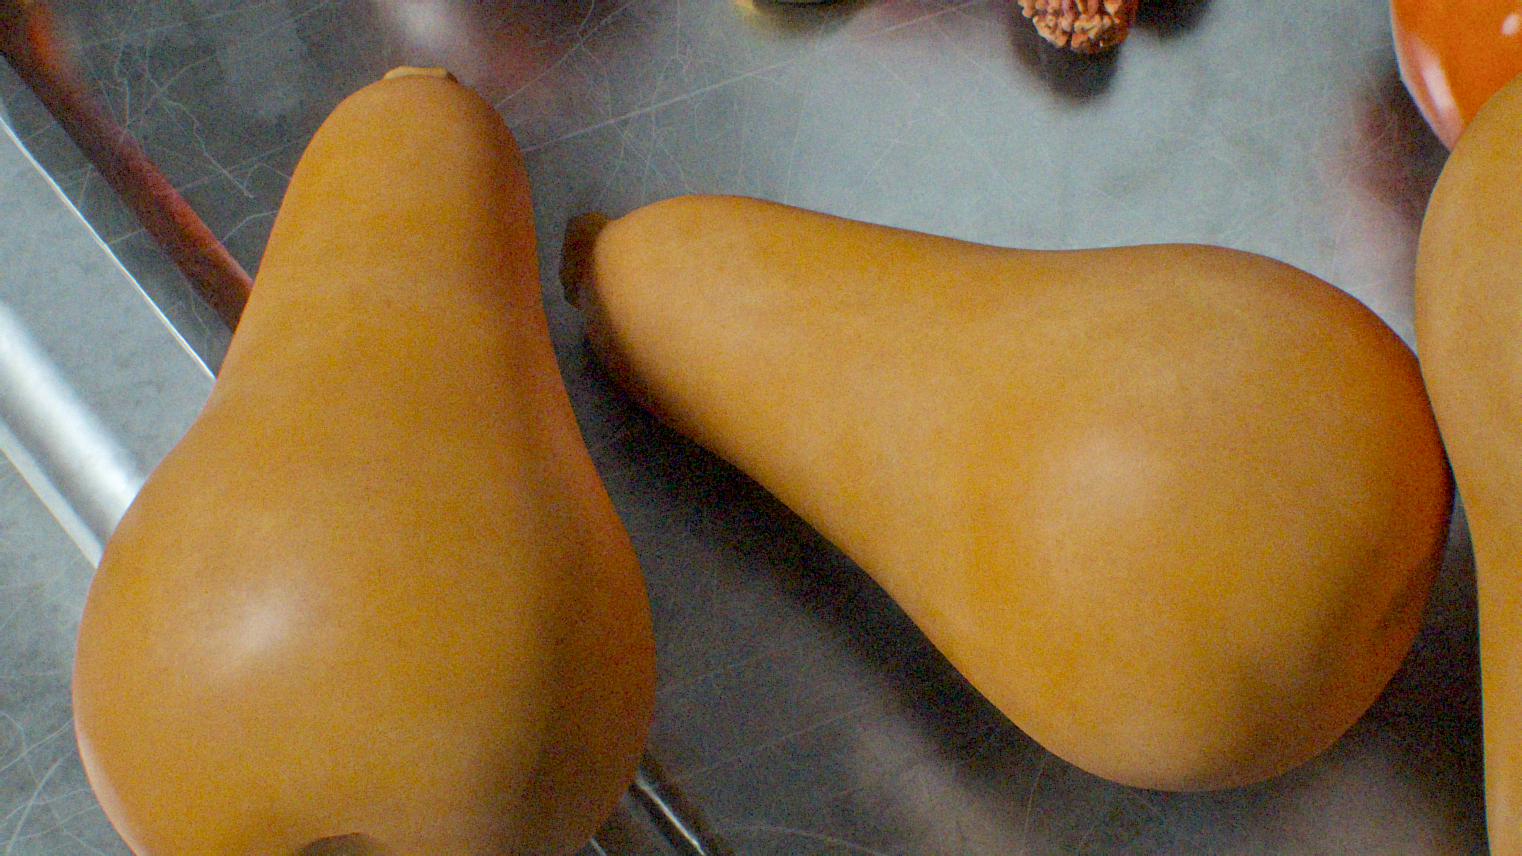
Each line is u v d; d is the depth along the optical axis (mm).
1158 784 370
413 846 345
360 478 341
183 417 428
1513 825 372
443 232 384
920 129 443
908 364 372
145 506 354
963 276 378
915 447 368
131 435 427
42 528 488
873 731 409
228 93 446
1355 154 442
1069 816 405
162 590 341
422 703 334
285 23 451
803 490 387
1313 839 404
